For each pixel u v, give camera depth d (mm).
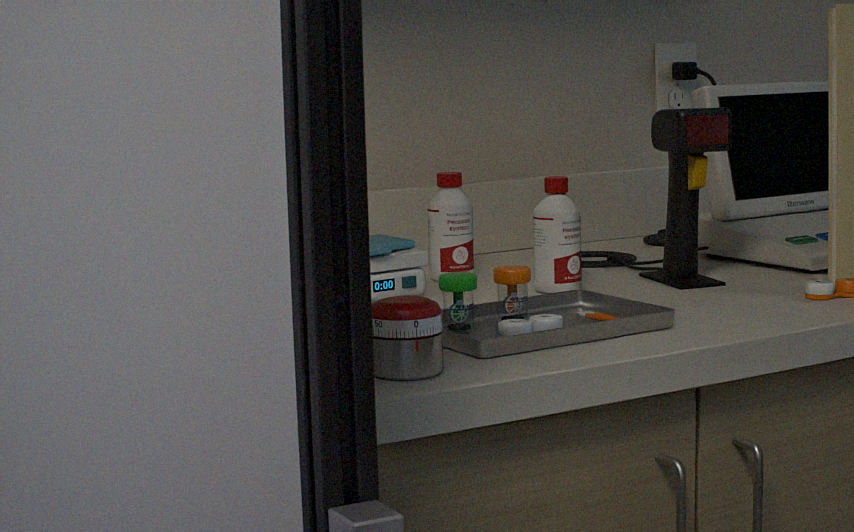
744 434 1371
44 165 888
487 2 1874
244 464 972
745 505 1383
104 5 894
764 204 1809
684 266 1631
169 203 928
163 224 928
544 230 1581
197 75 927
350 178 941
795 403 1400
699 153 1601
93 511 926
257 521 981
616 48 1981
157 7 910
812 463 1421
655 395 1313
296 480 992
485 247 1892
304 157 932
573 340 1328
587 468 1284
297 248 958
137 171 916
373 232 1810
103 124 902
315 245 935
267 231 962
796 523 1420
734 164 1790
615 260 1787
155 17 910
